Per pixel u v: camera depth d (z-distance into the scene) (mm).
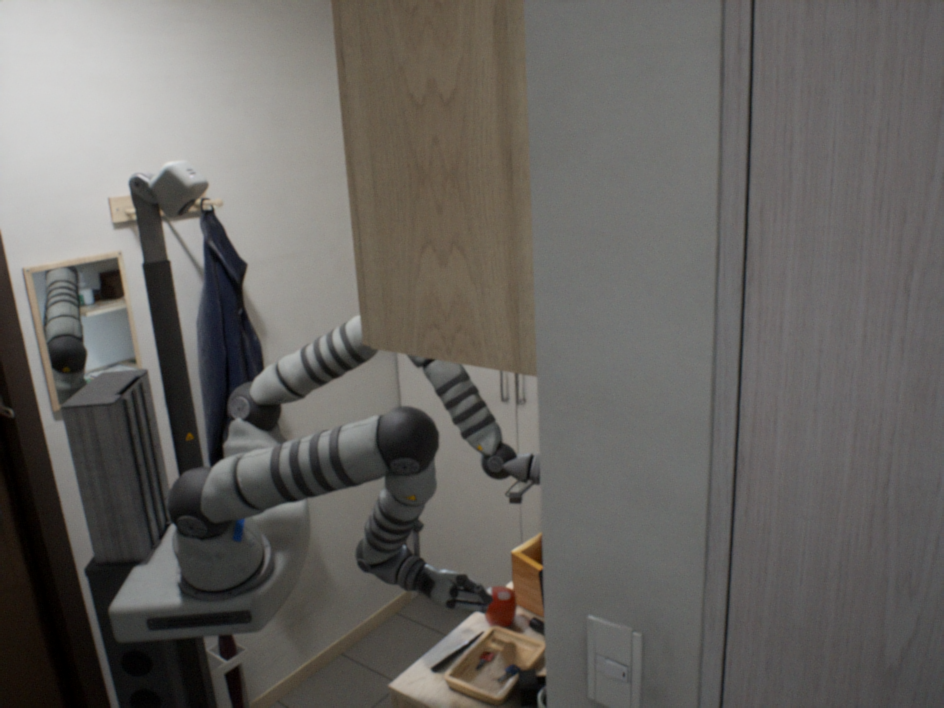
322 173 2460
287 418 2474
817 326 668
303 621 2643
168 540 1549
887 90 588
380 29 974
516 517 2686
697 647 837
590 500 874
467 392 1595
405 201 1022
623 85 725
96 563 1476
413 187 1008
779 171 654
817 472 701
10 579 1930
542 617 1498
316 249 2482
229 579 1335
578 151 771
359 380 2717
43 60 1739
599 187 768
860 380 657
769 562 753
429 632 2902
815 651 746
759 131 655
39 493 1856
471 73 908
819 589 728
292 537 1538
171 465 2154
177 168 1341
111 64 1869
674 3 676
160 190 1344
